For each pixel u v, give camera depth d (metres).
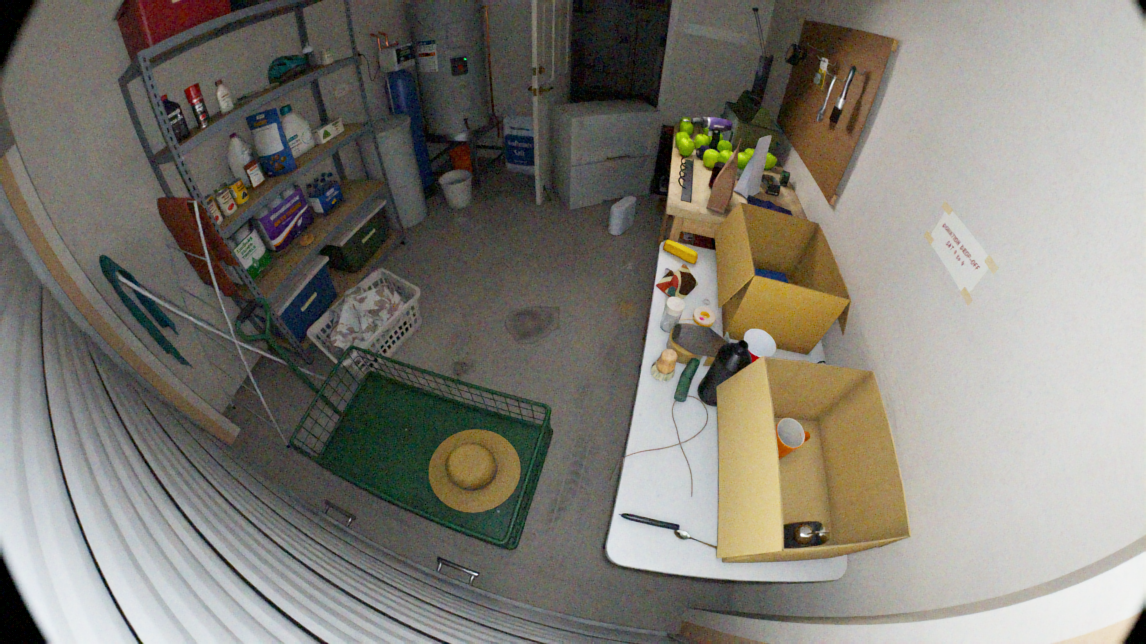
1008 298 0.345
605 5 4.338
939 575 0.322
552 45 2.113
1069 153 0.176
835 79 0.951
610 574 1.155
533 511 1.316
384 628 0.377
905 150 0.671
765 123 1.480
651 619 1.030
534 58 1.924
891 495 0.484
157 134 0.725
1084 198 0.162
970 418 0.394
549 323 1.988
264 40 1.090
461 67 2.225
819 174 1.179
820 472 0.735
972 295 0.441
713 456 0.780
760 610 0.853
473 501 1.081
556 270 2.284
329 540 0.784
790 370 0.687
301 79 1.148
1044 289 0.262
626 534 0.658
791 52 1.362
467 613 0.674
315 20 1.342
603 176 2.678
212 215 0.930
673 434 0.819
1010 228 0.341
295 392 1.556
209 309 1.267
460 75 2.317
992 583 0.204
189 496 0.355
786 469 0.747
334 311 1.626
